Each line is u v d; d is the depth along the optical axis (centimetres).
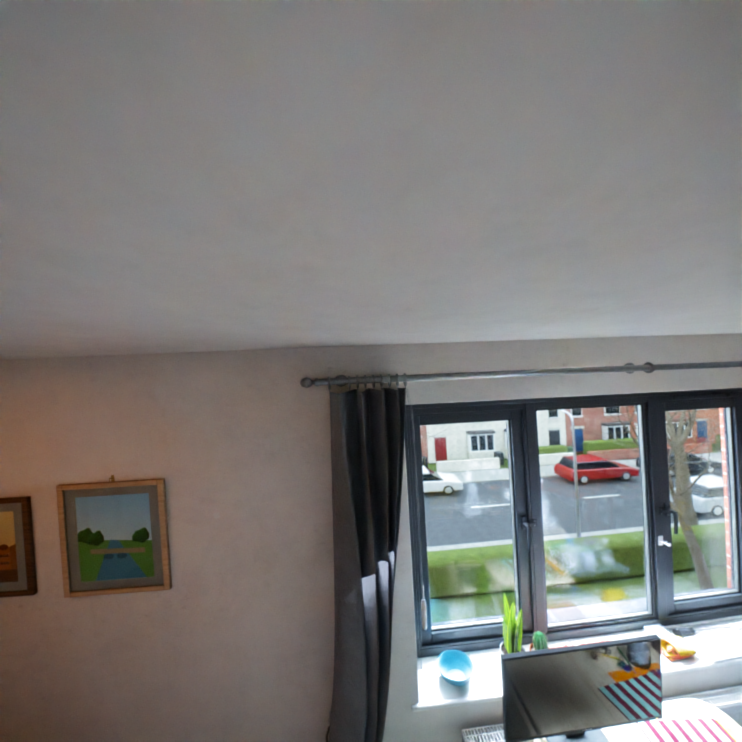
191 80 11.5
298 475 123.4
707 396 158.5
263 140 14.8
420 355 127.7
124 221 21.6
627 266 36.6
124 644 117.5
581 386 132.9
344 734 109.7
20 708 114.3
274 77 11.6
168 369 120.0
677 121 14.4
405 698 125.6
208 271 32.6
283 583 122.4
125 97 12.1
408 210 22.0
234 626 120.8
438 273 36.8
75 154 15.0
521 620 139.5
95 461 117.6
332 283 39.0
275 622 122.0
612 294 51.4
